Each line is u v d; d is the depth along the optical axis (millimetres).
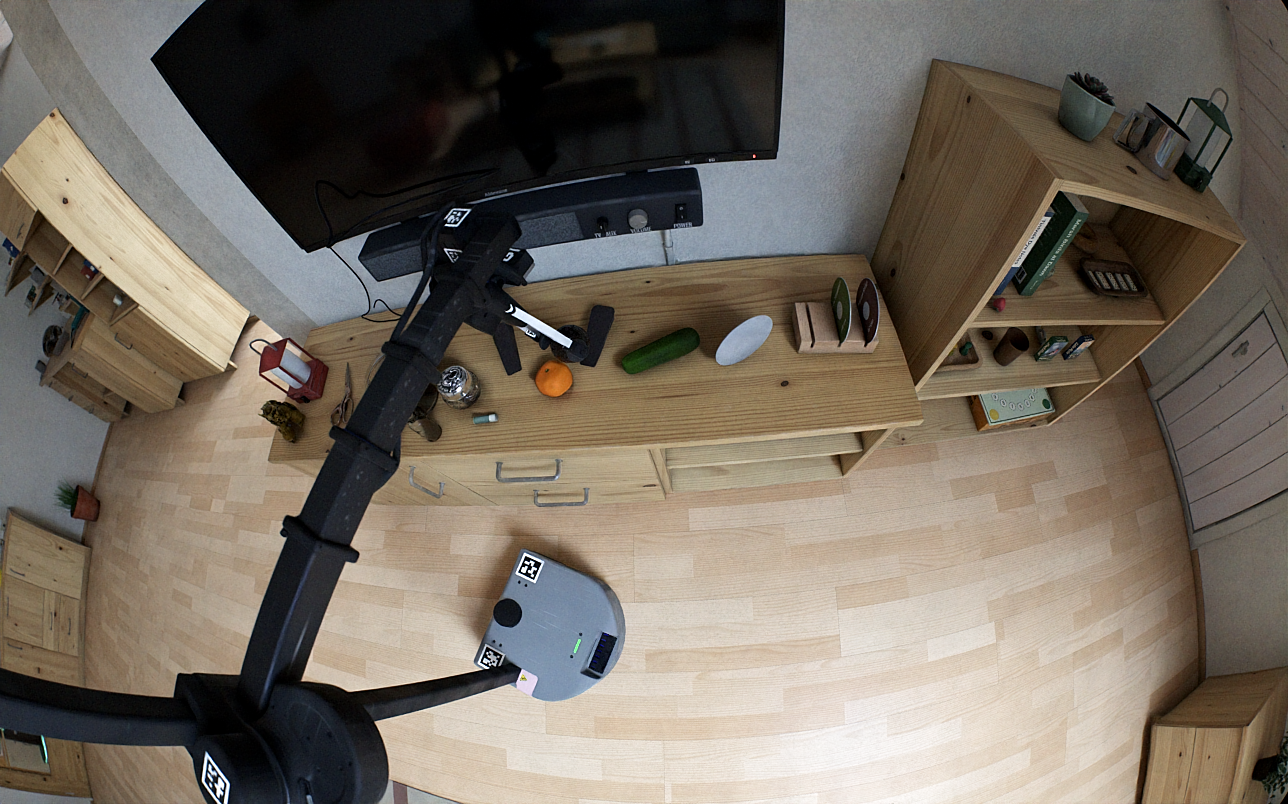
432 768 925
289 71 402
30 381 1152
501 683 820
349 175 603
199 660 1116
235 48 329
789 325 805
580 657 914
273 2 294
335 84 447
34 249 641
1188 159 265
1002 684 793
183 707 190
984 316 601
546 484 995
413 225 770
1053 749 632
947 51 451
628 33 447
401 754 948
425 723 995
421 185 650
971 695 808
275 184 579
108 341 1259
